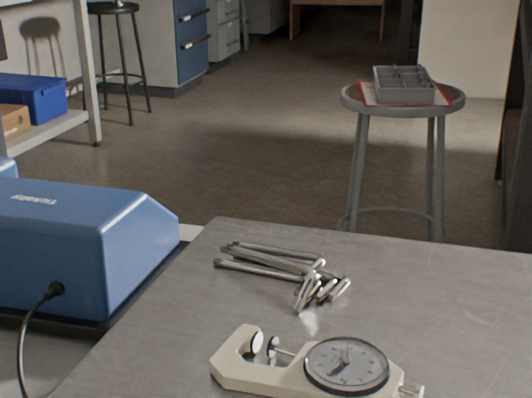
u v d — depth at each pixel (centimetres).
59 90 354.3
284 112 435.5
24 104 339.4
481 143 374.3
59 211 54.7
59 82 352.3
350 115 427.6
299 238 45.2
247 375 31.0
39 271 54.2
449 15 446.4
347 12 825.4
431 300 38.1
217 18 515.4
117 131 400.3
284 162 350.4
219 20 516.8
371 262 42.1
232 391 31.1
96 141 372.9
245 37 608.5
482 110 432.8
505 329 35.6
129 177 332.3
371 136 388.4
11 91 338.5
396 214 290.2
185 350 34.0
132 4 407.5
